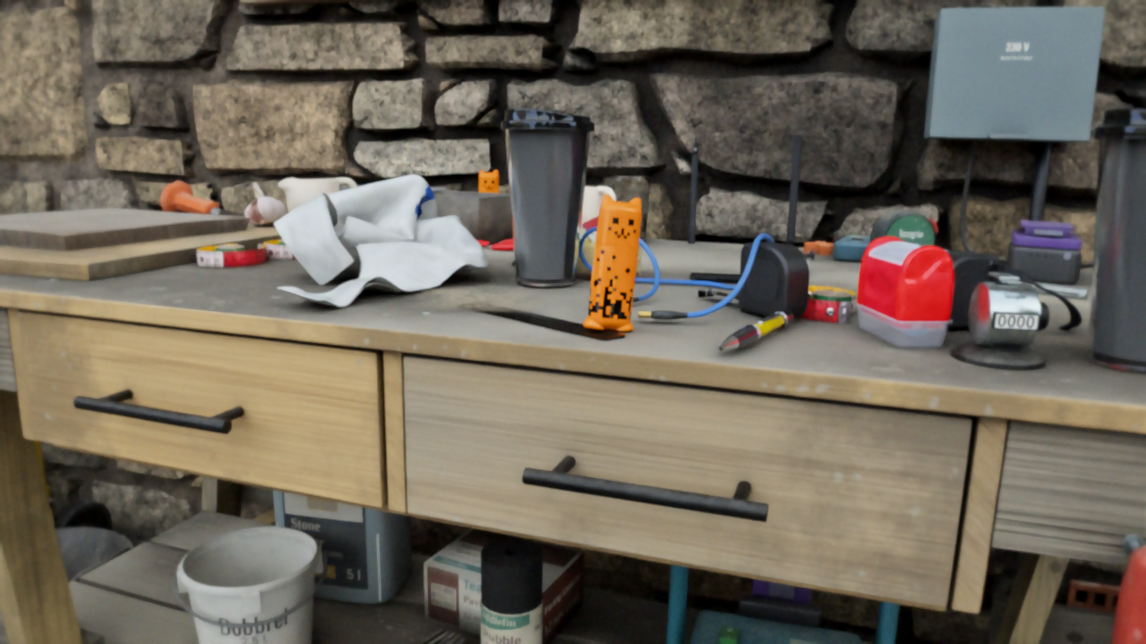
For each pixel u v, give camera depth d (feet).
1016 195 4.099
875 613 4.581
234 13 5.345
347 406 2.184
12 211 6.286
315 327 2.137
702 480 1.892
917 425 1.709
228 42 5.393
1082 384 1.677
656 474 1.927
